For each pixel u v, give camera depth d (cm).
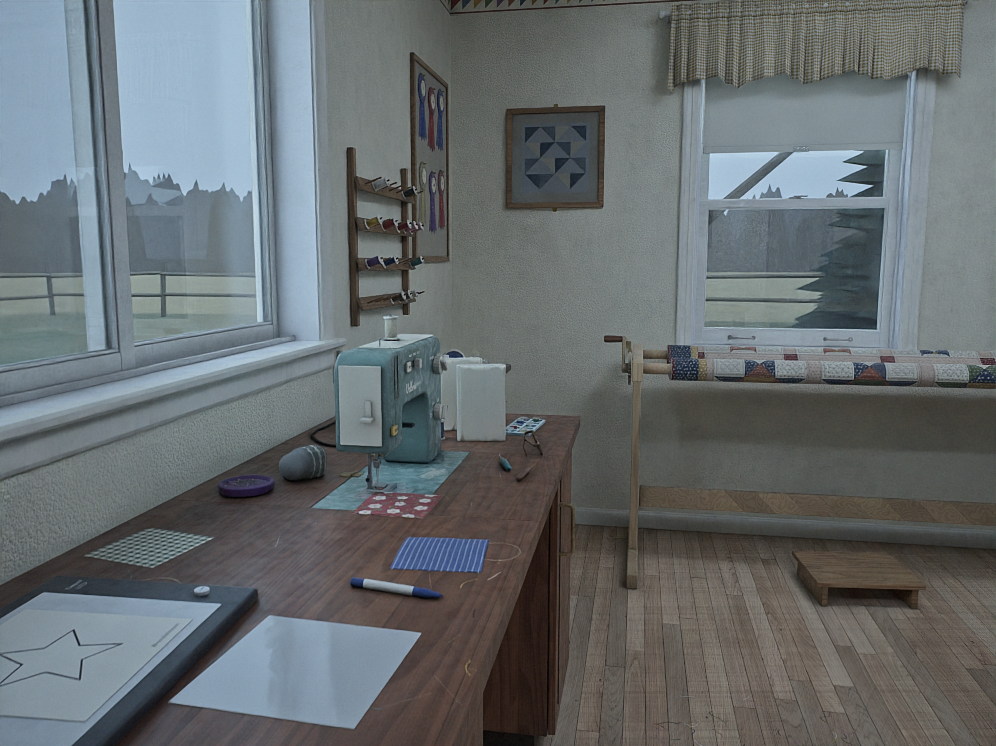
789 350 313.2
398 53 269.0
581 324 346.1
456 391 195.7
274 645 86.3
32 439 108.6
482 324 354.1
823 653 239.2
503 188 344.4
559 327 348.1
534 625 183.7
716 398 340.0
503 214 345.9
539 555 181.2
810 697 215.0
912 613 266.6
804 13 306.8
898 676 226.0
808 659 235.6
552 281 345.9
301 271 206.7
